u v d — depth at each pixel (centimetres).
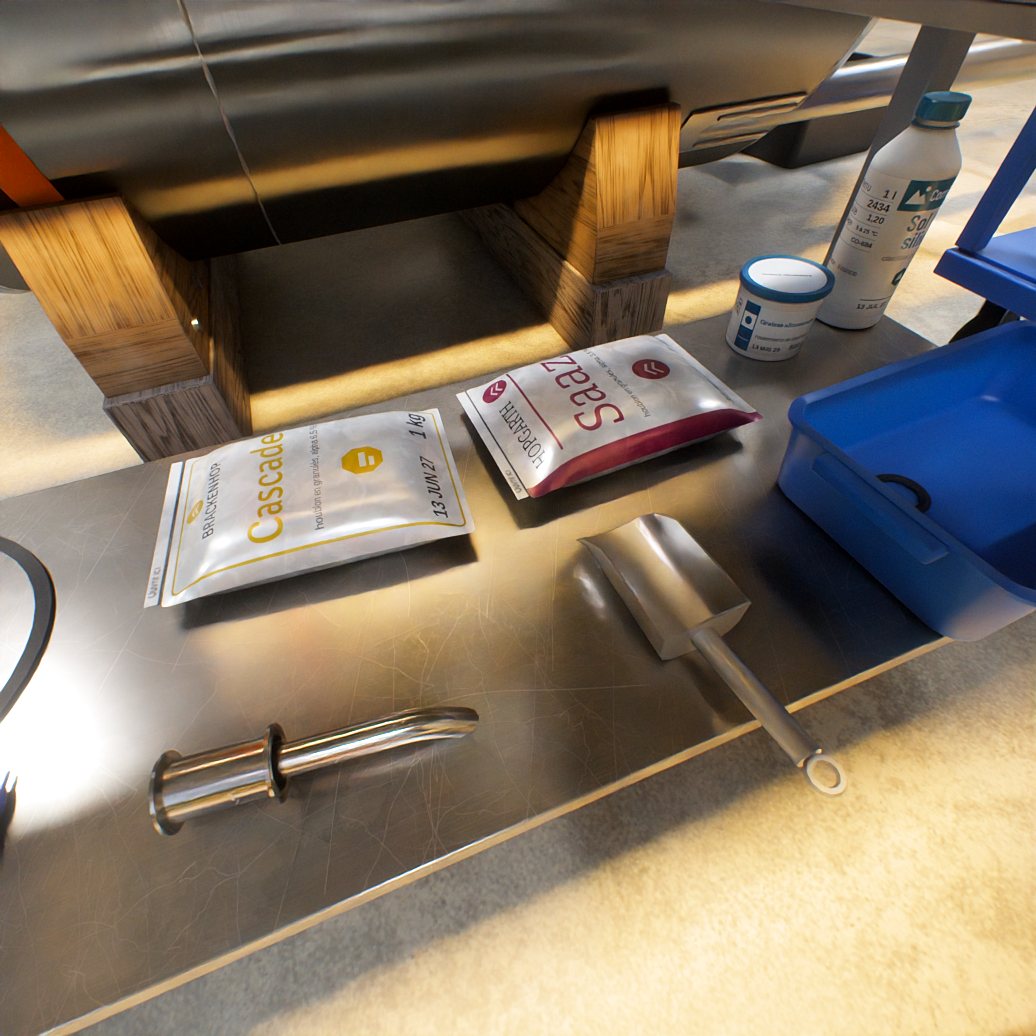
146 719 40.5
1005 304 76.5
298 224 83.0
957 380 56.0
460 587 47.1
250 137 62.7
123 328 69.5
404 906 48.2
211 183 67.2
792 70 81.0
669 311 113.3
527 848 50.7
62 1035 30.8
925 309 109.4
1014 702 57.6
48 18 47.5
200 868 34.0
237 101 58.4
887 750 55.0
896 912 46.4
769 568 47.0
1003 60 98.6
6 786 37.8
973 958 44.3
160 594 44.9
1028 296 73.8
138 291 67.9
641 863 49.6
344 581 48.0
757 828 51.0
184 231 75.2
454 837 34.6
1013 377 57.3
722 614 39.0
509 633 43.9
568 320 102.4
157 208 68.6
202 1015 44.0
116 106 55.0
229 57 54.5
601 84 71.9
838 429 52.7
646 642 42.9
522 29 61.6
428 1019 43.3
